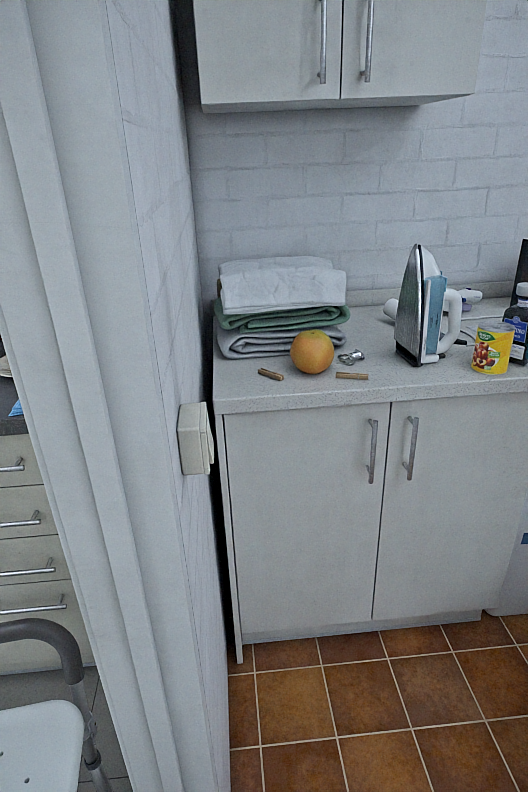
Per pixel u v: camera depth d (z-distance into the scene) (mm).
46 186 371
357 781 1199
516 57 1336
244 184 1420
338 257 1536
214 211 1446
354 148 1403
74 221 395
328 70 1038
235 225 1468
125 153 395
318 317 1217
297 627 1432
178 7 1227
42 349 440
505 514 1304
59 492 509
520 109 1394
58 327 420
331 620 1431
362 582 1372
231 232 1476
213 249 1494
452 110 1380
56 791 825
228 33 995
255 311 1174
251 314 1192
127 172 397
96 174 381
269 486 1198
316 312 1222
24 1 329
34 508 1144
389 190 1461
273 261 1301
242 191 1428
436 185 1466
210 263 1512
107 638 611
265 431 1127
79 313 416
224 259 1510
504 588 1529
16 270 408
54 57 346
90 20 339
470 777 1197
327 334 1245
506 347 1074
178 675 654
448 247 1552
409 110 1371
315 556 1313
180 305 785
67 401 464
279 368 1180
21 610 1227
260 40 1005
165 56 842
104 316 431
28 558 1208
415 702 1361
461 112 1385
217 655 1064
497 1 1277
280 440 1141
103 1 351
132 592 564
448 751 1249
